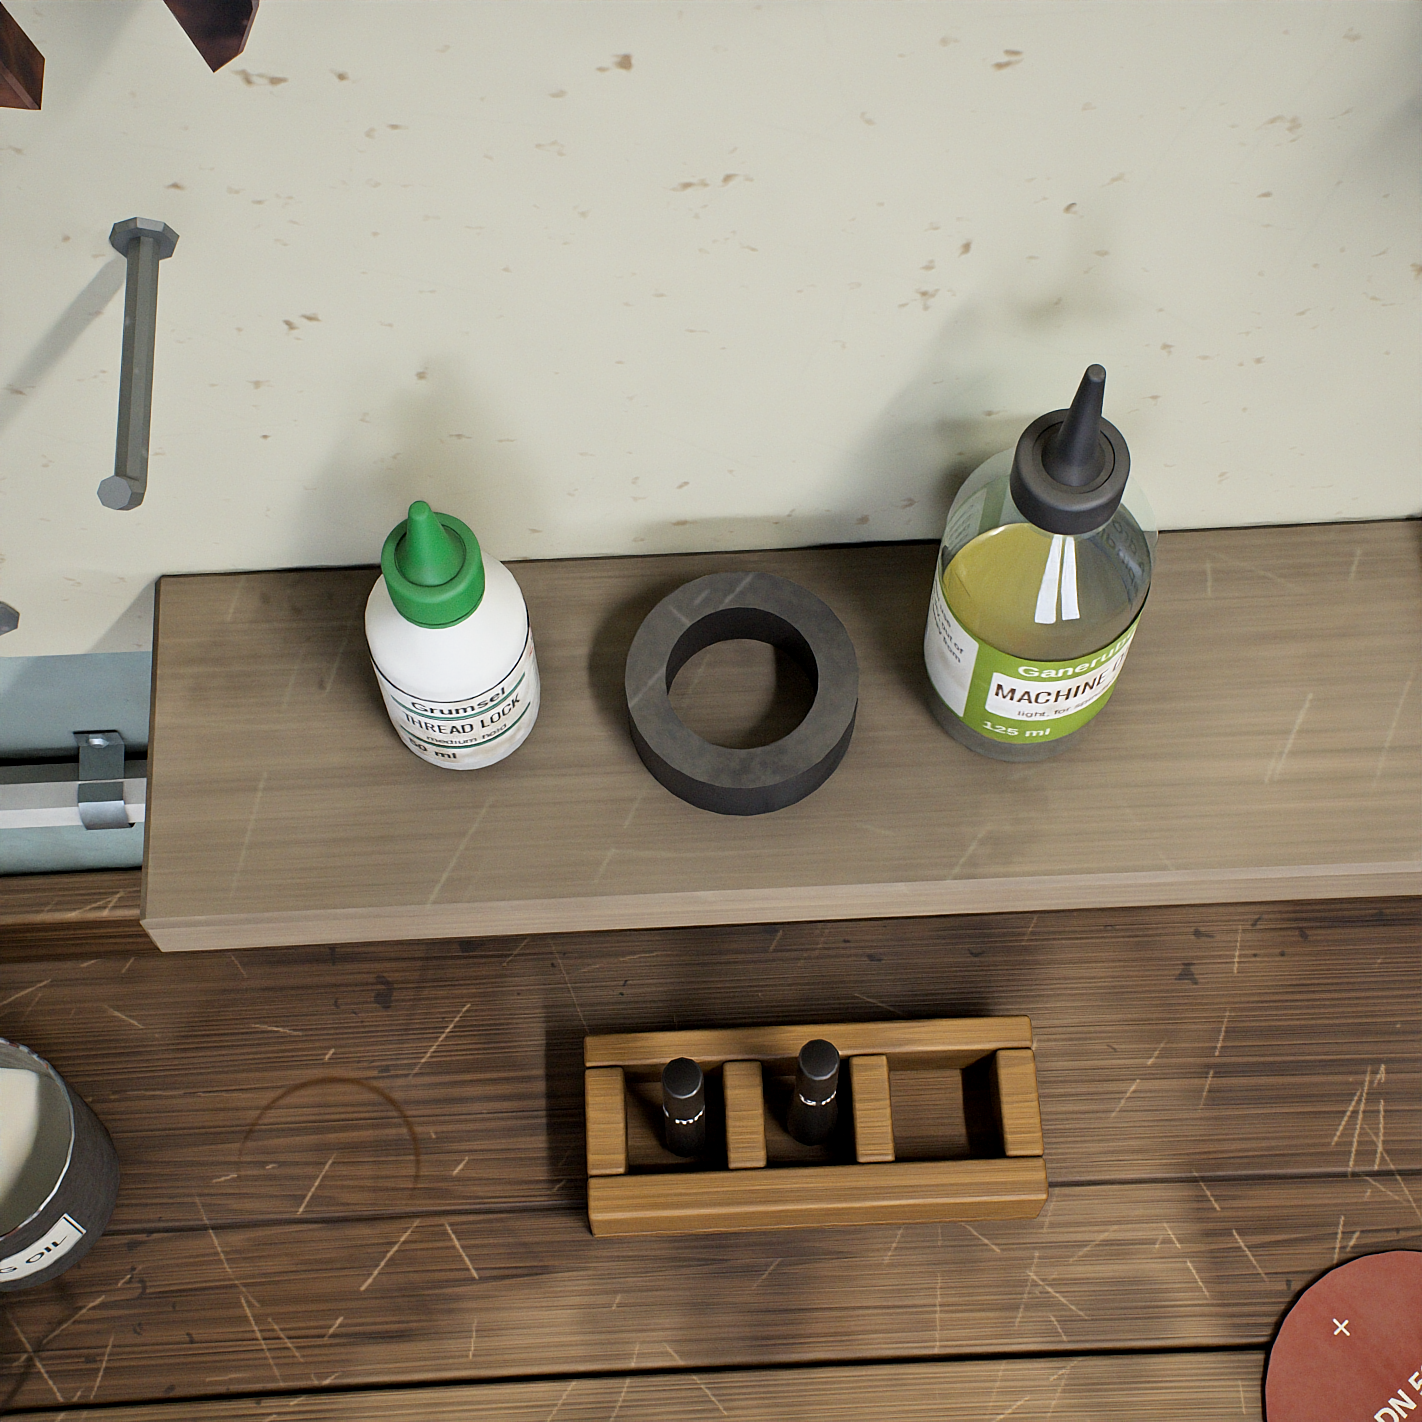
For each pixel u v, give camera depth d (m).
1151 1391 0.882
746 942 0.946
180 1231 0.907
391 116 0.481
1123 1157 0.914
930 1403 0.881
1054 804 0.625
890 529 0.648
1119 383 0.586
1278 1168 0.912
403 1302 0.896
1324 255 0.541
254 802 0.627
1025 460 0.533
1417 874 0.622
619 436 0.597
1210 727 0.633
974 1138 0.908
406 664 0.581
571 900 0.617
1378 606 0.645
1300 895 0.633
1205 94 0.487
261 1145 0.918
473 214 0.512
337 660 0.642
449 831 0.624
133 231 0.509
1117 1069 0.926
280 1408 0.883
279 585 0.650
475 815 0.625
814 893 0.618
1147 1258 0.900
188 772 0.631
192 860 0.621
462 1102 0.924
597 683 0.639
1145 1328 0.891
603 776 0.629
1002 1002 0.936
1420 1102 0.921
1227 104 0.491
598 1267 0.900
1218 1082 0.924
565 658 0.642
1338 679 0.637
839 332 0.559
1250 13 0.466
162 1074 0.929
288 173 0.497
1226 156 0.506
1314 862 0.619
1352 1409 0.877
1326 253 0.540
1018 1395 0.882
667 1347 0.889
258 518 0.628
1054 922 0.948
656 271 0.533
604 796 0.627
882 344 0.565
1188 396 0.593
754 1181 0.875
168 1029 0.936
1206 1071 0.926
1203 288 0.550
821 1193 0.873
